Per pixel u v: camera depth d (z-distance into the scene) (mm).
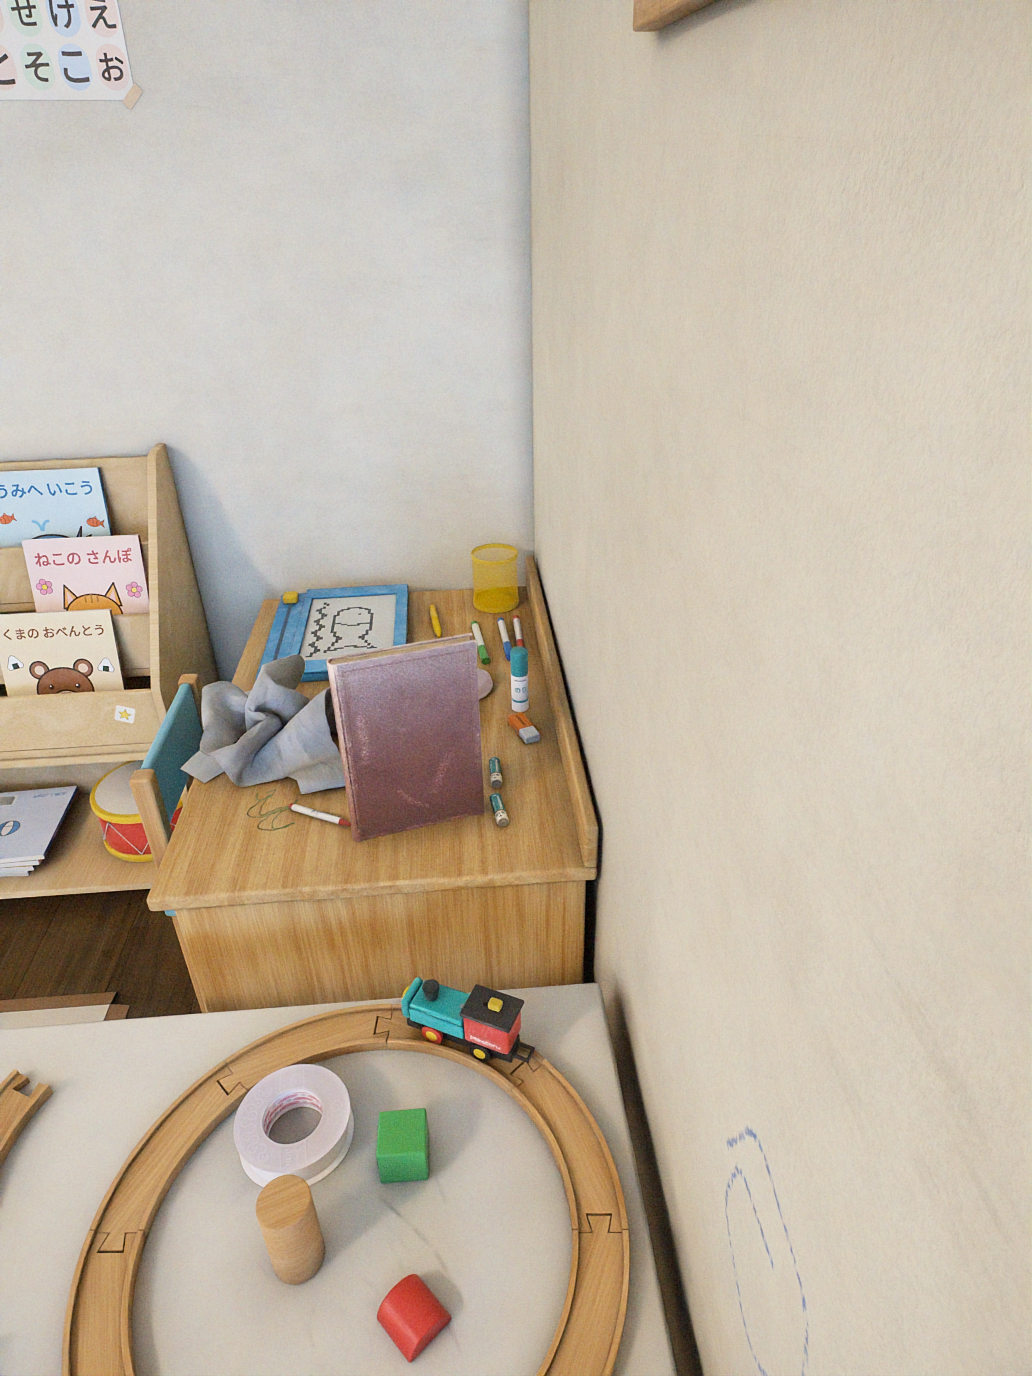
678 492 548
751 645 425
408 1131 718
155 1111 781
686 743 564
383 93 1261
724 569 461
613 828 884
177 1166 728
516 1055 796
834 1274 365
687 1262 652
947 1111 267
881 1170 315
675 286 527
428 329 1430
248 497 1551
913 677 272
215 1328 635
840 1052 346
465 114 1282
